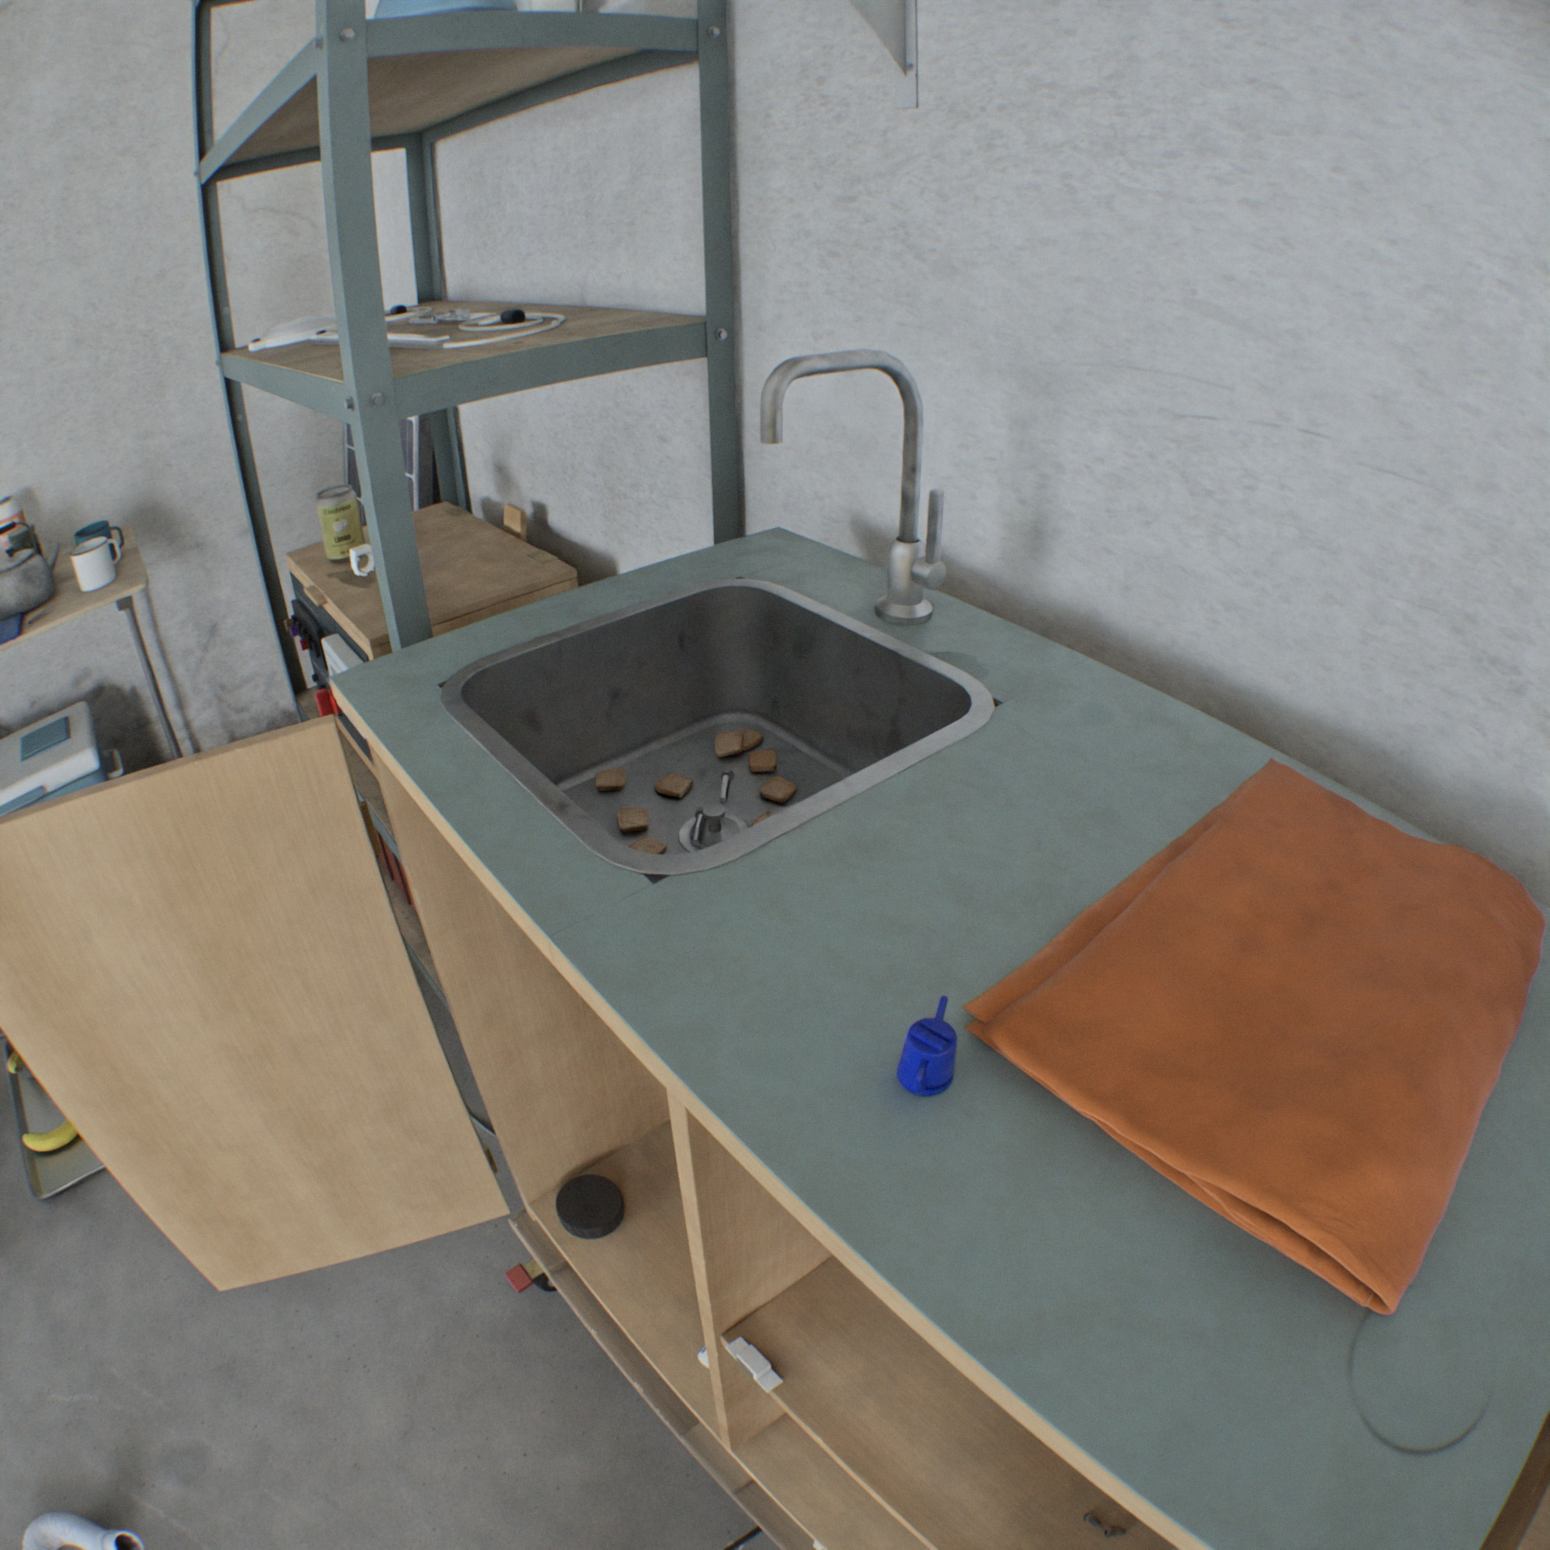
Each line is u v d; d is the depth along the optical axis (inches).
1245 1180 11.19
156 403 67.65
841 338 32.11
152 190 56.75
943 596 28.70
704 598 29.33
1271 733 24.92
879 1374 22.32
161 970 26.44
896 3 22.16
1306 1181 10.80
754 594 29.39
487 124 44.05
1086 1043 13.93
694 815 26.98
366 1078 32.74
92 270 57.03
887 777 20.66
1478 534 17.39
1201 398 22.42
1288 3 13.86
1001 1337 10.44
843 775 29.06
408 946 61.18
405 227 57.76
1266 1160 11.33
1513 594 17.13
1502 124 11.42
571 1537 33.22
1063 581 29.14
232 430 51.22
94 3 41.19
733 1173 18.93
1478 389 15.77
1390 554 19.74
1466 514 17.46
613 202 38.70
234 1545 29.85
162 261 61.15
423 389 29.09
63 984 24.84
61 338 58.25
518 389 31.39
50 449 62.47
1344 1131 11.21
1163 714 22.85
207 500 75.55
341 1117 33.25
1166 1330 10.19
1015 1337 10.42
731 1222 20.09
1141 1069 13.34
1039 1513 18.34
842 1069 14.30
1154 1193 12.01
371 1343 41.15
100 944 24.89
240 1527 30.81
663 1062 14.50
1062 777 20.61
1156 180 20.04
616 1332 38.44
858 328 31.26
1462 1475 7.10
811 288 32.08
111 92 48.37
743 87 29.44
